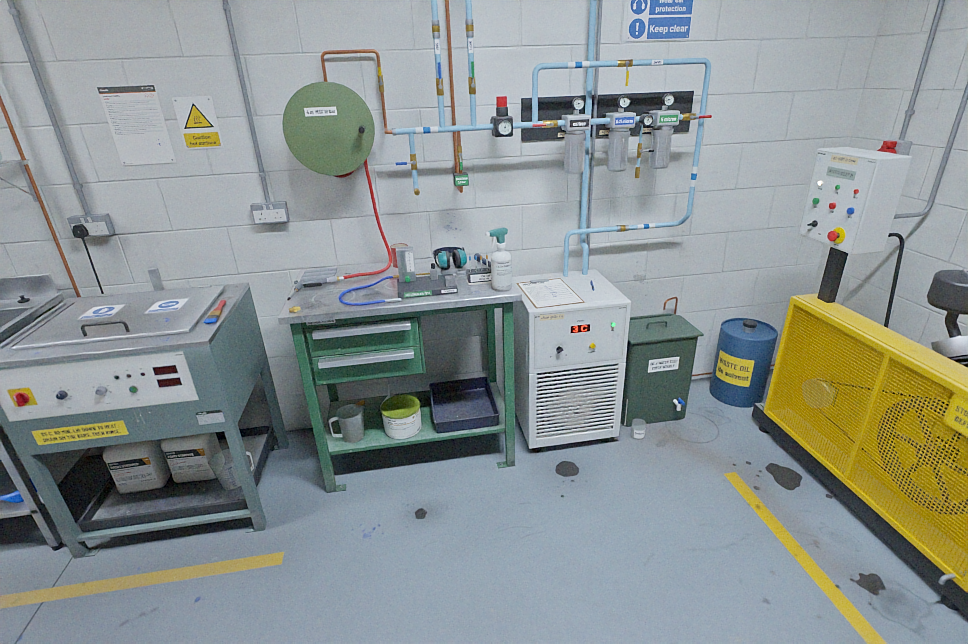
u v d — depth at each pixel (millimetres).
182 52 1997
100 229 2172
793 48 2383
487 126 2129
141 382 1799
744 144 2539
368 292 2131
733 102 2442
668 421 2740
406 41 2109
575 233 2468
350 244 2420
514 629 1737
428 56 2146
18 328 1992
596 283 2458
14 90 1957
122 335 1805
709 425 2697
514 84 2247
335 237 2394
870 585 1836
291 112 1983
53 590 1933
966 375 1667
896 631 1683
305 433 2756
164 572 1990
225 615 1819
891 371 1851
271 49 2042
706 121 2459
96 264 2268
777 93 2459
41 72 1948
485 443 2628
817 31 2369
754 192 2657
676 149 2492
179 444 2191
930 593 1799
